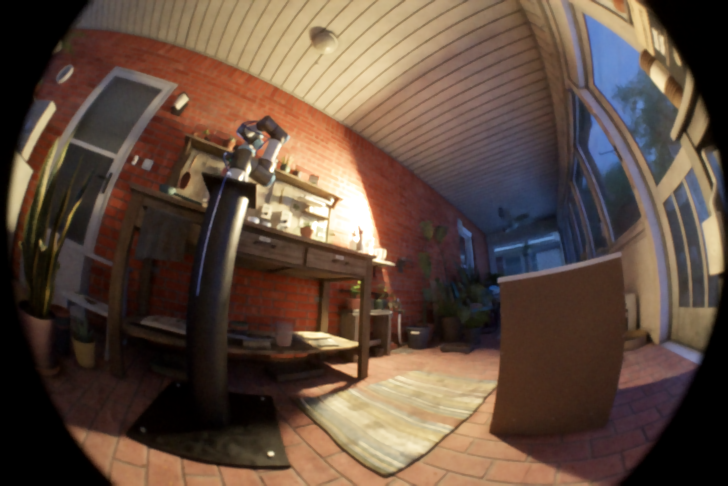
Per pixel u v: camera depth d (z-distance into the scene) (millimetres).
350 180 2343
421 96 2001
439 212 3859
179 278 988
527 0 549
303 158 1946
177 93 1048
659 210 330
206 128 1270
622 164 630
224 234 590
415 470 302
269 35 1239
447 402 733
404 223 2905
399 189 3026
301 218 1753
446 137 2587
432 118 2299
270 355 1293
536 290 516
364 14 1134
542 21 609
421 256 2683
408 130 2544
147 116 857
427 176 3537
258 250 927
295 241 1102
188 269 1048
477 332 1967
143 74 734
